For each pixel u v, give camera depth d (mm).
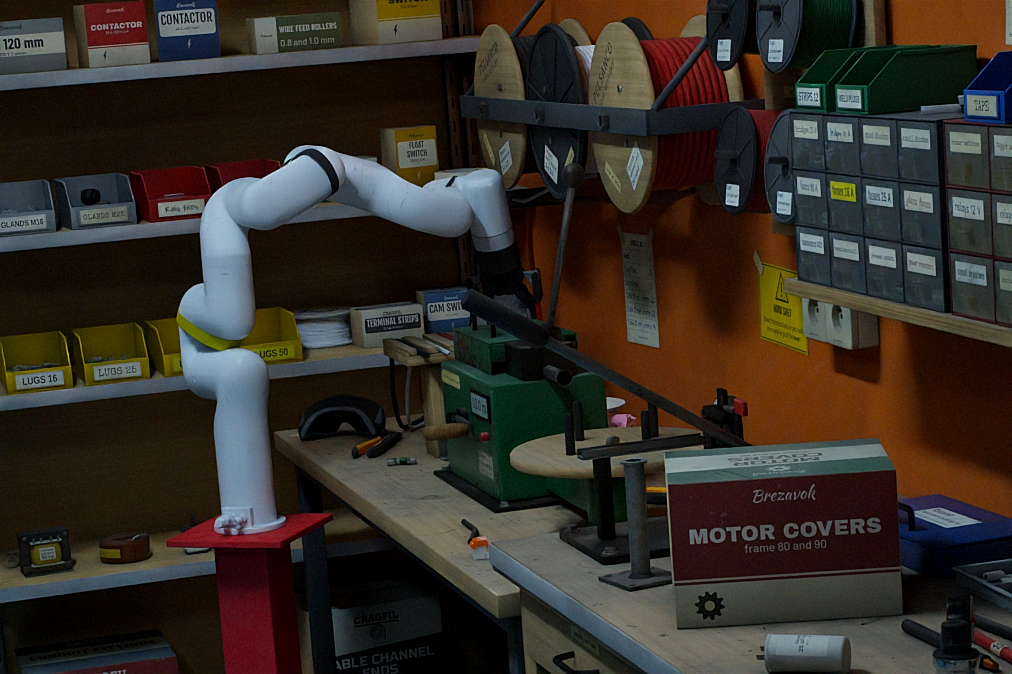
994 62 2894
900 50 3245
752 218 3999
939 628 2831
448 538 3858
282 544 4289
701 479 2893
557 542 3407
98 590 5305
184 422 5306
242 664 4420
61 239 4811
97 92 5153
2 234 4794
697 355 4314
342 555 5068
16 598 4886
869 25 3433
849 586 2895
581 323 4914
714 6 3659
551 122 4259
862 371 3663
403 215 4378
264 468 4372
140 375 4907
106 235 4835
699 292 4268
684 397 4402
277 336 5170
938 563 3048
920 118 3008
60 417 5228
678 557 2895
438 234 4408
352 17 5145
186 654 5381
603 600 3072
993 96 2812
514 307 4609
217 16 5202
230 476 4360
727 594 2901
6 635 5261
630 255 4583
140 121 5187
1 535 5228
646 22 4357
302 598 5269
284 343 4984
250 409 4340
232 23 5214
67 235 4813
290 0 5242
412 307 5132
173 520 5330
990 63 2893
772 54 3505
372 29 5064
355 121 5320
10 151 5119
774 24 3496
